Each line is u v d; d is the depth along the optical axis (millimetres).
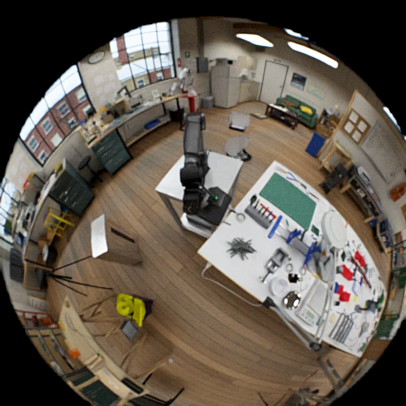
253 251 597
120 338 978
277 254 608
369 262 549
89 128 1126
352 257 585
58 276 618
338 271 550
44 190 770
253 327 1089
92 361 308
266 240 656
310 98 1914
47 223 1191
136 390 266
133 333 1027
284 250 592
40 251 1035
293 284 569
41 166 645
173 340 1038
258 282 584
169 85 1601
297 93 2084
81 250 1370
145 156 1966
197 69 1499
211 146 1994
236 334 1068
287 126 2496
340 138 1220
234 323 1116
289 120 2419
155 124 2056
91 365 267
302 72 1126
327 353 741
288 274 588
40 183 732
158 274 1302
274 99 2912
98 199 1679
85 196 1470
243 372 851
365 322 319
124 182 1766
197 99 2456
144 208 1583
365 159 987
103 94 803
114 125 1231
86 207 1631
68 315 438
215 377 833
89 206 1641
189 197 379
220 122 2359
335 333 399
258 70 2013
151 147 2060
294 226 682
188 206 399
